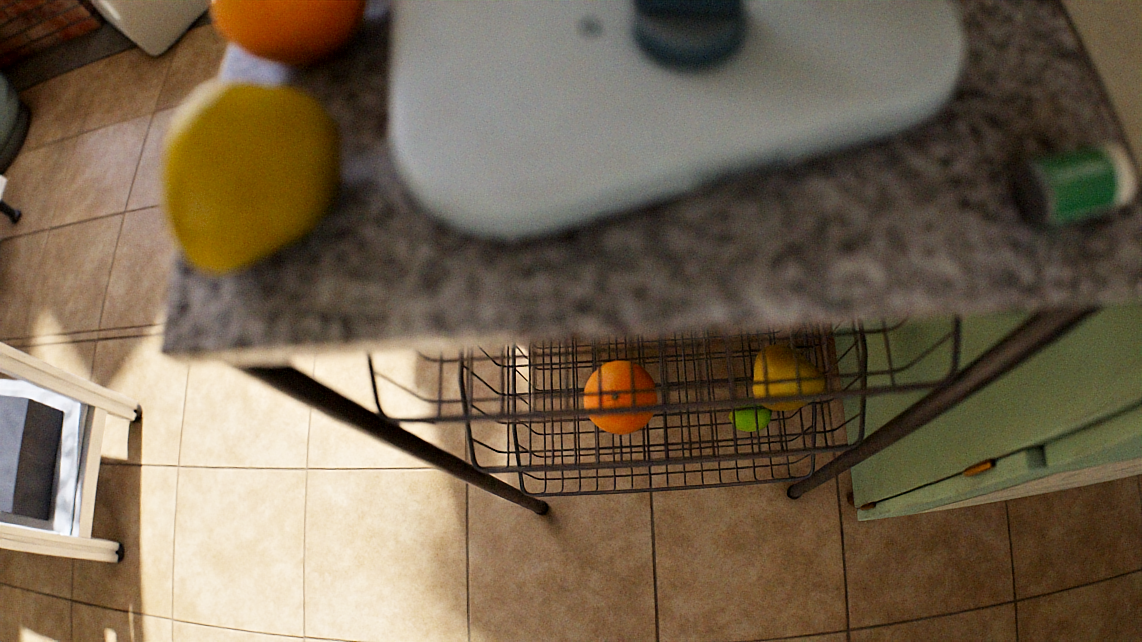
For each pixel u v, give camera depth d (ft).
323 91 0.963
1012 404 1.432
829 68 0.757
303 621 3.454
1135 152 0.864
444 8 0.852
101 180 4.759
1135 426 1.002
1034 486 1.921
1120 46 0.935
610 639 3.288
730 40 0.745
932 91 0.745
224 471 3.799
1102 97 0.916
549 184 0.742
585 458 3.623
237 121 0.708
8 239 4.740
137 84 5.098
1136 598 2.950
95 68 5.306
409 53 0.830
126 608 3.544
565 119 0.766
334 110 0.946
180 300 0.867
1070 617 2.992
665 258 0.810
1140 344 0.935
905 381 2.184
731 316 0.781
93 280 4.417
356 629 3.414
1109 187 0.698
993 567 3.163
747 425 3.046
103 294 4.359
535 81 0.790
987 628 3.055
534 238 0.836
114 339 4.222
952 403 1.422
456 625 3.383
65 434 3.465
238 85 0.729
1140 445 1.166
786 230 0.806
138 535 3.705
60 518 3.281
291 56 0.884
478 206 0.748
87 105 5.131
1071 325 0.927
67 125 5.089
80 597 3.588
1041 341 1.012
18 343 4.330
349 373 3.927
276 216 0.766
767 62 0.767
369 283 0.840
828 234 0.799
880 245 0.787
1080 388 1.136
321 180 0.792
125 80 5.150
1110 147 0.712
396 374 3.895
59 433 3.460
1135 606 2.935
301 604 3.485
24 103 5.361
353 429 1.397
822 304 0.771
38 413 3.289
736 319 0.785
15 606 3.592
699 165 0.753
